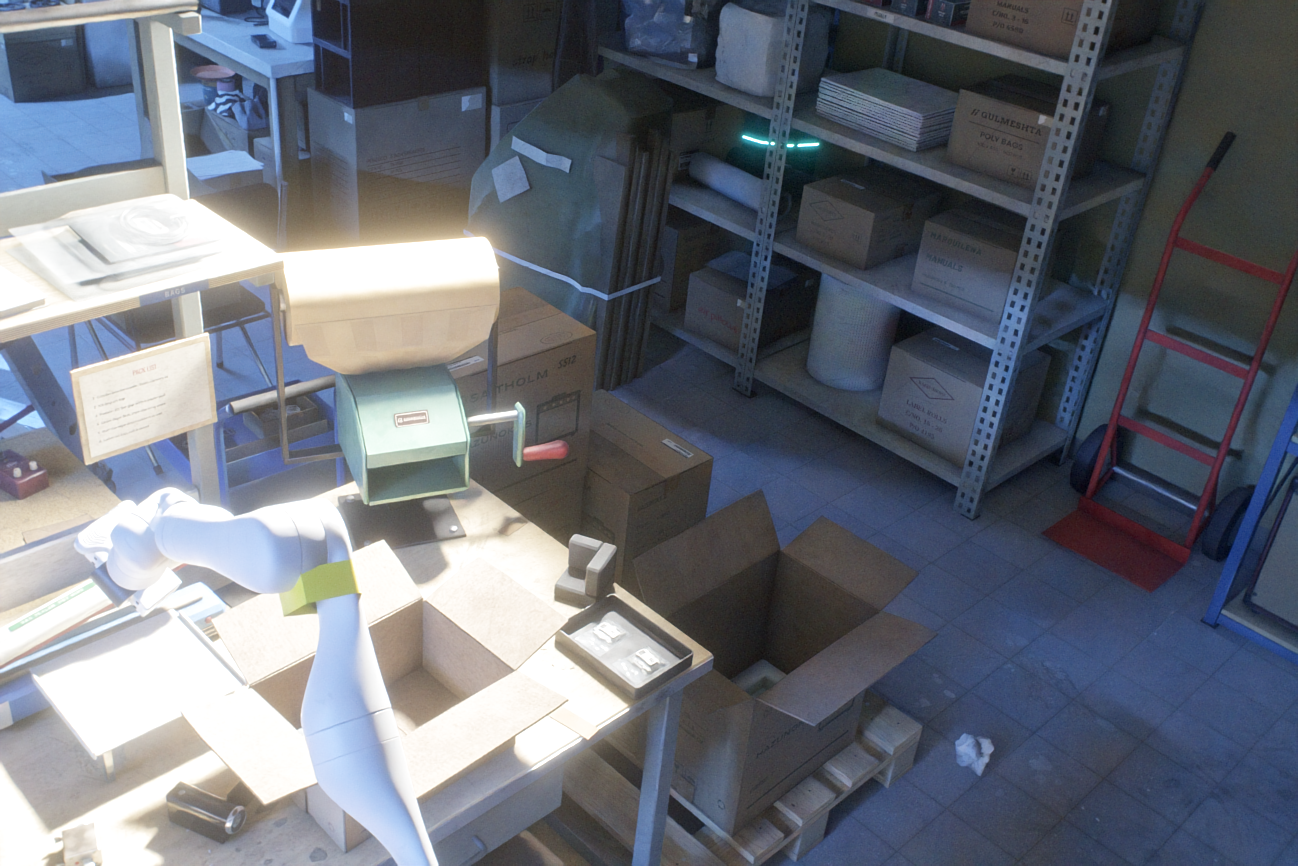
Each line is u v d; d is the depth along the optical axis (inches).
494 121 217.62
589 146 170.82
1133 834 122.31
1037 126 146.26
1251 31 145.47
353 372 88.98
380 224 210.09
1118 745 132.32
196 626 82.10
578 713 80.53
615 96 168.59
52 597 90.70
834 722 116.18
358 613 53.88
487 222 184.63
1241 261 144.20
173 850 69.50
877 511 164.87
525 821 79.53
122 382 82.15
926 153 157.62
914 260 172.66
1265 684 142.40
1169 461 169.26
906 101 159.34
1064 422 176.86
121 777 73.45
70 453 105.82
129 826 70.61
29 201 73.57
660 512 130.07
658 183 173.34
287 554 52.47
